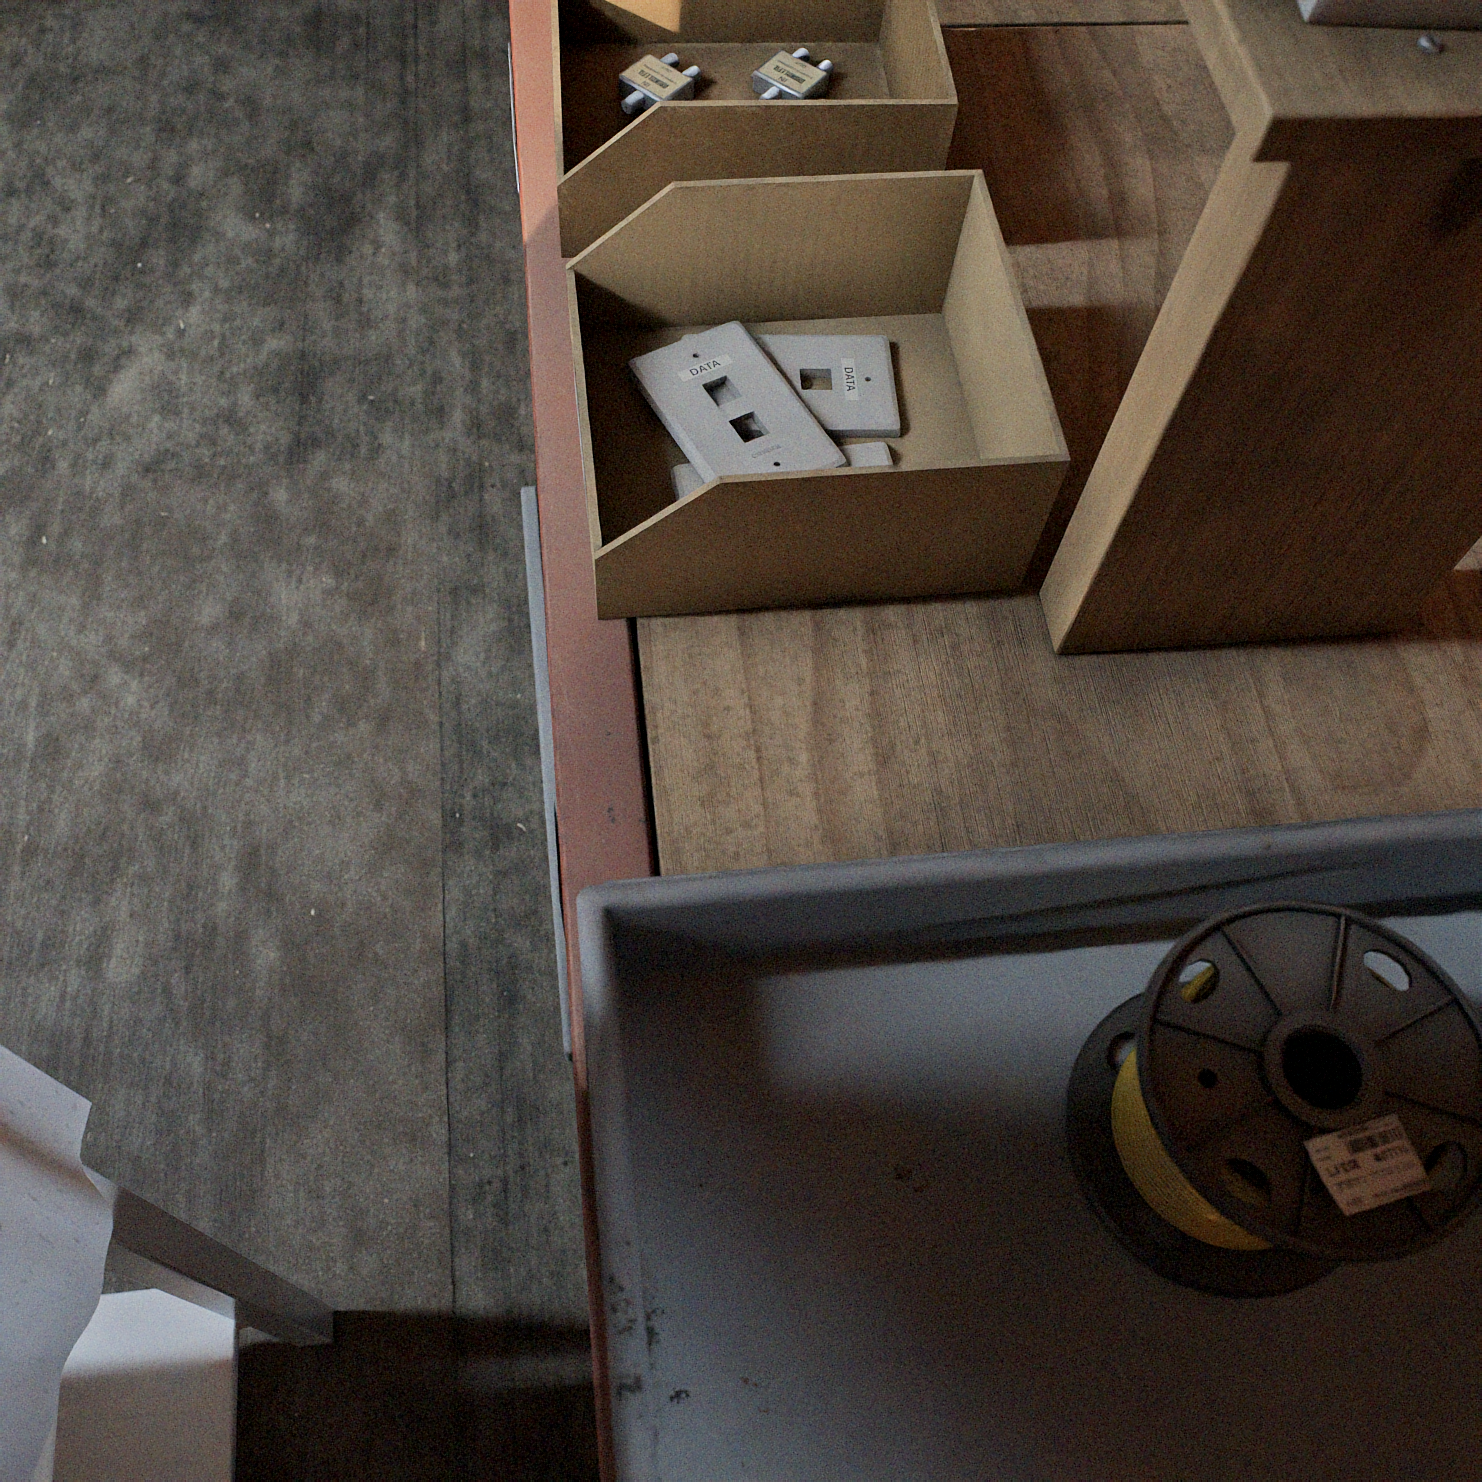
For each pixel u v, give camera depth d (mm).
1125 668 689
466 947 1425
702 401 730
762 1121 546
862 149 752
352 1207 1298
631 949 549
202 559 1630
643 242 717
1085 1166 538
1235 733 675
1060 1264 526
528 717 1556
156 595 1603
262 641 1582
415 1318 1255
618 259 725
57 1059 1346
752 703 668
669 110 720
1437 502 608
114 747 1508
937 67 755
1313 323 498
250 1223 1286
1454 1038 478
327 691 1556
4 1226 508
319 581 1624
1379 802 661
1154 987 477
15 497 1657
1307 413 543
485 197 1942
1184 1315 520
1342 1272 530
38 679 1542
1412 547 638
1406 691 692
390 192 1937
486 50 2093
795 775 651
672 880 520
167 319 1804
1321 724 680
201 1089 1341
